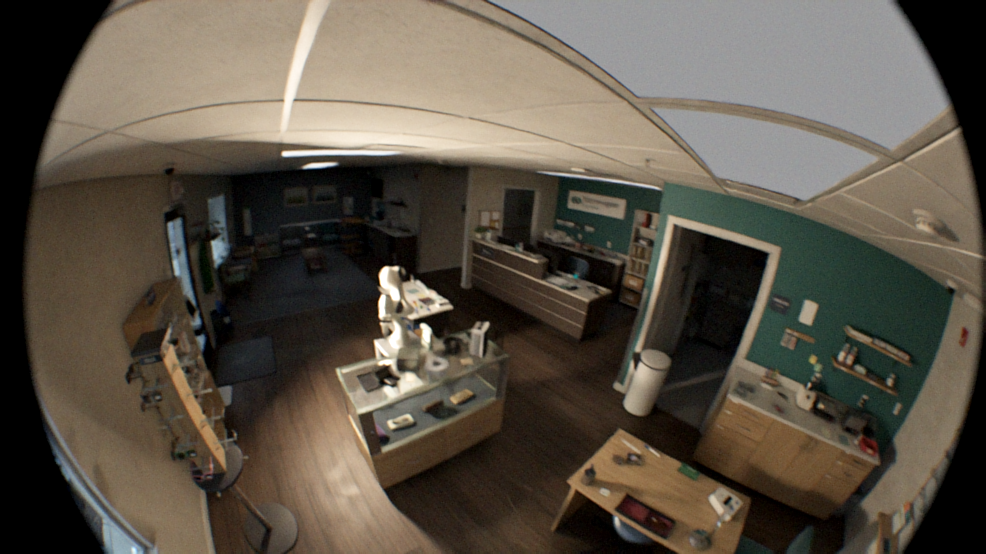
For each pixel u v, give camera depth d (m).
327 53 0.339
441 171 6.259
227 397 2.160
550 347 4.208
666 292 2.872
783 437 1.457
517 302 5.156
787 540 0.984
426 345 2.170
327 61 0.372
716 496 1.109
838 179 0.431
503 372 2.305
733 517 0.974
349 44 0.323
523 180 6.217
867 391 1.081
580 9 0.236
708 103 0.406
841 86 0.130
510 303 5.295
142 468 0.470
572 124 0.895
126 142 0.293
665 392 3.275
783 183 0.830
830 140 0.277
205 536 0.722
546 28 0.297
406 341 2.520
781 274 1.844
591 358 3.994
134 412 0.623
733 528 0.904
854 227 0.906
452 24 0.295
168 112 0.304
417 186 6.190
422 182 6.042
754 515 1.403
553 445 2.499
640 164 1.651
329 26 0.252
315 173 7.092
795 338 1.743
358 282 5.806
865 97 0.105
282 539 1.113
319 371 3.036
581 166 2.677
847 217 0.782
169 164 0.964
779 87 0.233
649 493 1.271
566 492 1.995
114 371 0.528
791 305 1.790
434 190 6.304
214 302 3.291
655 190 5.086
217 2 0.098
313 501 1.538
